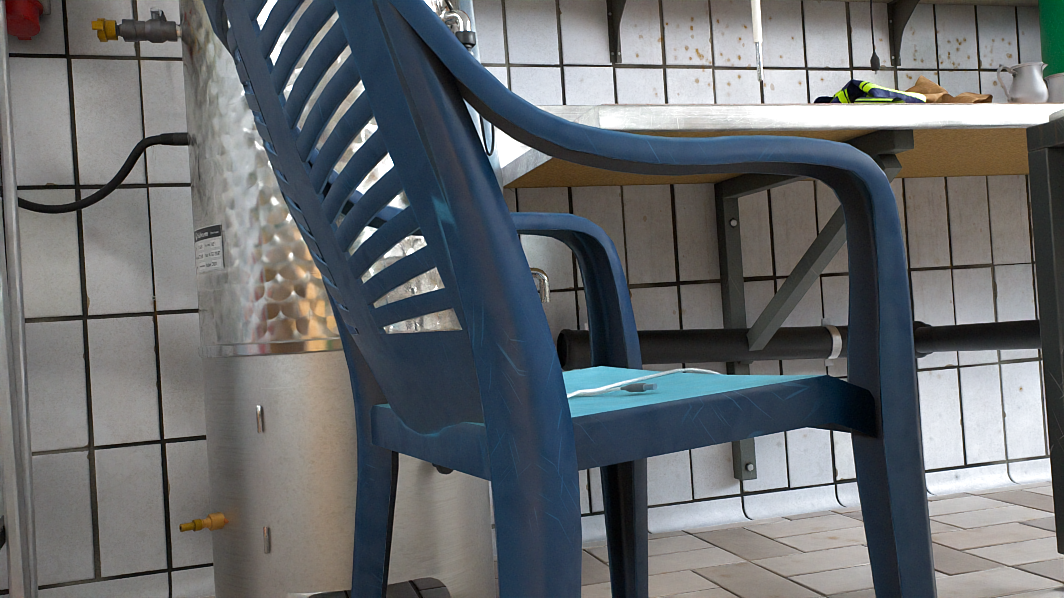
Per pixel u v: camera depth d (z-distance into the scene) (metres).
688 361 2.081
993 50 2.445
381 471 1.120
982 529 1.957
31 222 1.800
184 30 1.523
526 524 0.754
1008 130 1.732
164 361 1.858
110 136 1.843
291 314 1.409
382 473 1.120
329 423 1.403
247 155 1.426
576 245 1.368
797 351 2.141
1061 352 1.529
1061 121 1.503
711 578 1.723
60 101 1.821
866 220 0.926
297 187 0.923
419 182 0.755
